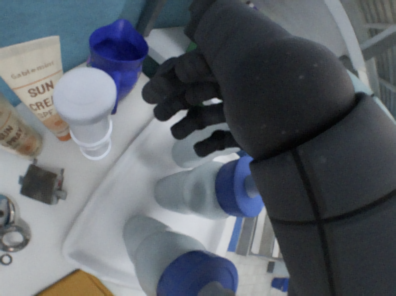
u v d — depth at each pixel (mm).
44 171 101
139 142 211
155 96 65
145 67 545
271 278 1376
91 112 77
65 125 125
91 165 169
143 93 64
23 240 56
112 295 96
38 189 89
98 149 145
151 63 566
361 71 1903
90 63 134
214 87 74
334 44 171
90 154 152
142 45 180
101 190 146
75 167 151
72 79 67
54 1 62
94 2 114
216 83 70
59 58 67
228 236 278
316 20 171
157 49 304
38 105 74
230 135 95
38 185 90
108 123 119
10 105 52
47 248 78
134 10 207
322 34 194
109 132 139
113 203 169
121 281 105
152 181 224
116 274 111
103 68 139
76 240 104
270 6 408
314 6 136
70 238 94
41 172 98
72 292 64
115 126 216
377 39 88
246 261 1248
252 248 1176
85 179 156
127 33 167
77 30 132
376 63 1192
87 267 89
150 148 244
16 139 65
